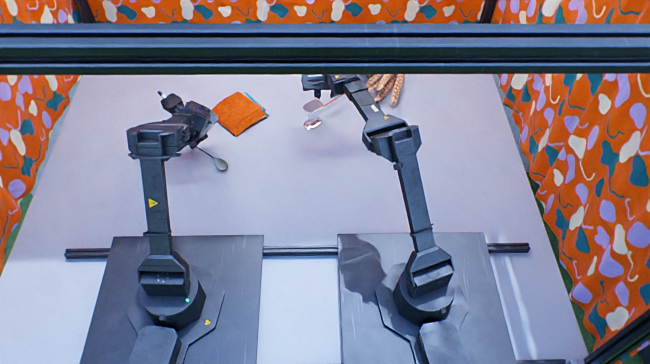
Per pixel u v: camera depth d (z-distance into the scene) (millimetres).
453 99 1637
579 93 1186
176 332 1111
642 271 966
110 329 1122
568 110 1234
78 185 1396
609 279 1088
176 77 1677
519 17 1532
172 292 1070
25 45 382
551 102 1325
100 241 1289
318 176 1432
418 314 1092
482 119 1583
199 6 1695
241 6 1715
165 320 1064
